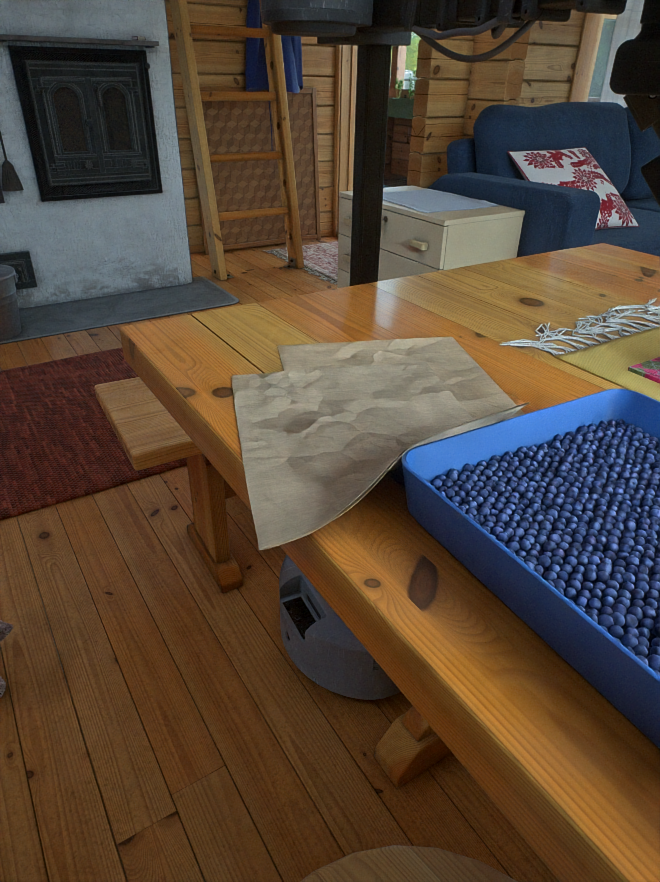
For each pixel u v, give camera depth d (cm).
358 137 90.6
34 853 90.1
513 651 33.0
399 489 45.8
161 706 111.3
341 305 82.2
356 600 37.5
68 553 146.0
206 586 137.5
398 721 101.1
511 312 81.1
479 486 43.1
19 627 126.4
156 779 99.8
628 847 24.7
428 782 100.2
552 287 91.1
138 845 91.2
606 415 51.7
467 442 44.6
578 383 62.4
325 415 54.9
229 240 393.1
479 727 29.5
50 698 112.3
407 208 228.4
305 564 43.0
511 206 236.1
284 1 68.3
